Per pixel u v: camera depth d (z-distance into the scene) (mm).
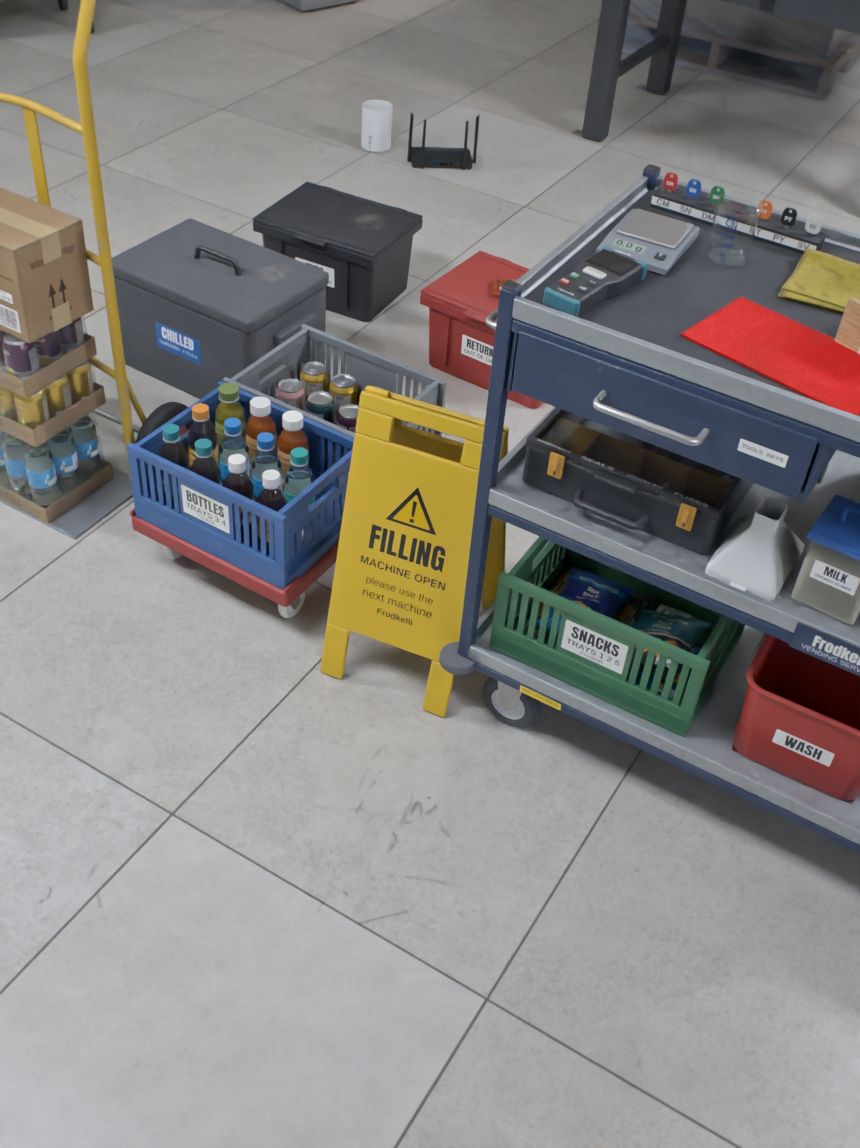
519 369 1817
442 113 4715
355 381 2841
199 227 3237
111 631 2518
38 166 2469
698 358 1702
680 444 1740
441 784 2279
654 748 2136
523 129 4650
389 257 3451
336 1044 1887
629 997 1980
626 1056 1905
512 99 4874
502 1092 1848
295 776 2270
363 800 2239
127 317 3139
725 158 4573
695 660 2021
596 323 1755
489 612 2316
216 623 2556
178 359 3117
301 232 3393
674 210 2038
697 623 2226
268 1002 1931
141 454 2436
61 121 2332
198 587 2634
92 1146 1749
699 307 1811
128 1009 1907
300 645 2524
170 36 5149
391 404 2166
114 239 3778
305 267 3113
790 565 1903
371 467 2232
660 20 4833
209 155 4285
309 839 2167
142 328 3130
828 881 2175
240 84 4798
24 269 2355
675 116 4854
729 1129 1829
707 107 4951
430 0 5738
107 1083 1818
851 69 5366
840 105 5070
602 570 2407
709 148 4634
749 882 2162
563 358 1763
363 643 2541
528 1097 1845
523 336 1779
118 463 2940
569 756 2350
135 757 2278
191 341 3048
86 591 2601
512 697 2328
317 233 3386
